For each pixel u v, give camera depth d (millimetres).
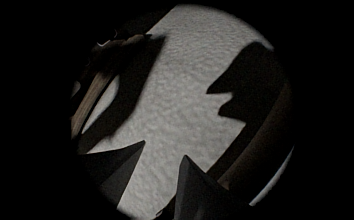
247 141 101
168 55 196
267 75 111
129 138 166
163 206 111
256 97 110
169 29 239
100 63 279
